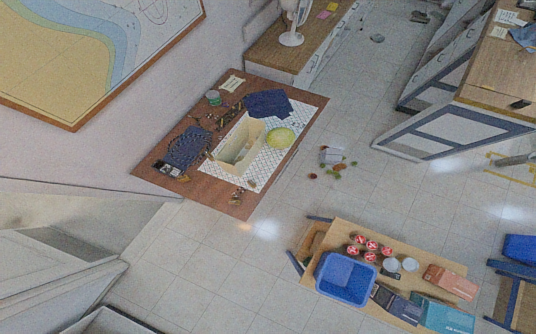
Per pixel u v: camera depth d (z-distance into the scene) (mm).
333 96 2181
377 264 970
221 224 1724
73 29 467
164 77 805
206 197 907
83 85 554
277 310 1508
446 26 2086
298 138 1009
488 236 1684
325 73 2292
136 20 574
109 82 611
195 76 964
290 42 1209
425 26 2550
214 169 951
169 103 918
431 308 851
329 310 1507
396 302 809
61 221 1736
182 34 738
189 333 1461
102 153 762
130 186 1031
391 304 811
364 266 919
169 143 992
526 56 1166
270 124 1035
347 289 942
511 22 1263
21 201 1797
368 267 871
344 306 1517
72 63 504
